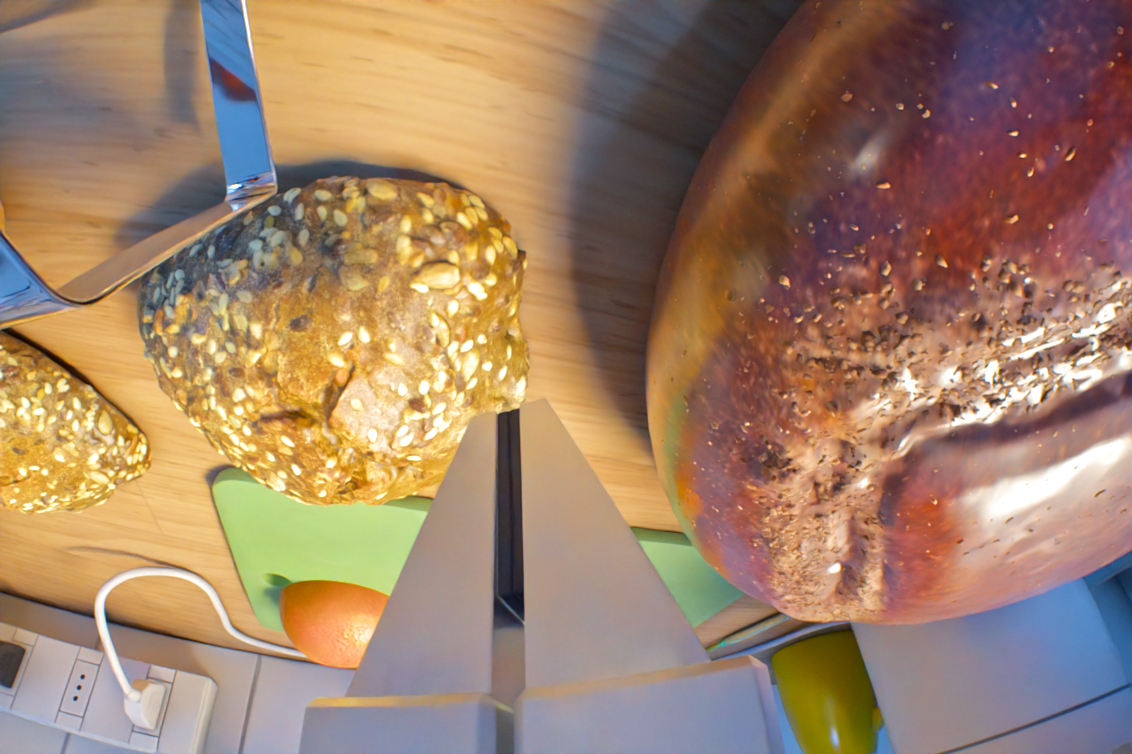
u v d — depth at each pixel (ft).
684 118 0.324
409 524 0.709
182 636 1.286
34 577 1.055
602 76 0.306
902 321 0.194
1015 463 0.202
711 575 0.838
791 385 0.251
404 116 0.331
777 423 0.269
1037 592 0.329
